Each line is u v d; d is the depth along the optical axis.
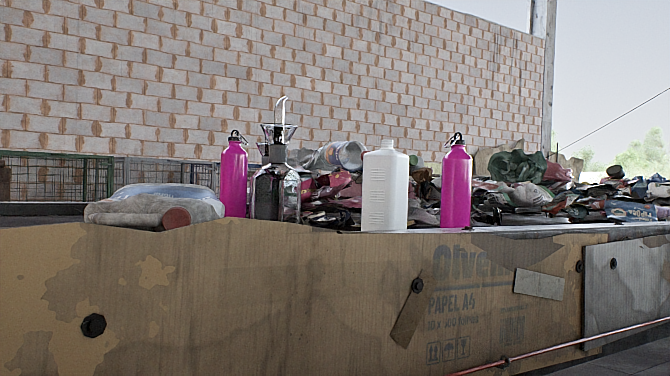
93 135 6.618
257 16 7.904
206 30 7.443
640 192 2.816
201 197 1.288
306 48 8.427
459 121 10.607
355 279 0.935
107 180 5.875
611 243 1.444
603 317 1.428
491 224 1.887
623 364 3.452
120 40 6.777
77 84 6.499
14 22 6.105
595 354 1.445
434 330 1.058
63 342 0.662
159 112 7.088
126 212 1.085
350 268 0.928
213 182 6.589
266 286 0.829
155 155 7.071
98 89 6.638
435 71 10.164
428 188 1.707
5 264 0.621
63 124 6.420
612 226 1.489
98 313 0.685
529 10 12.546
